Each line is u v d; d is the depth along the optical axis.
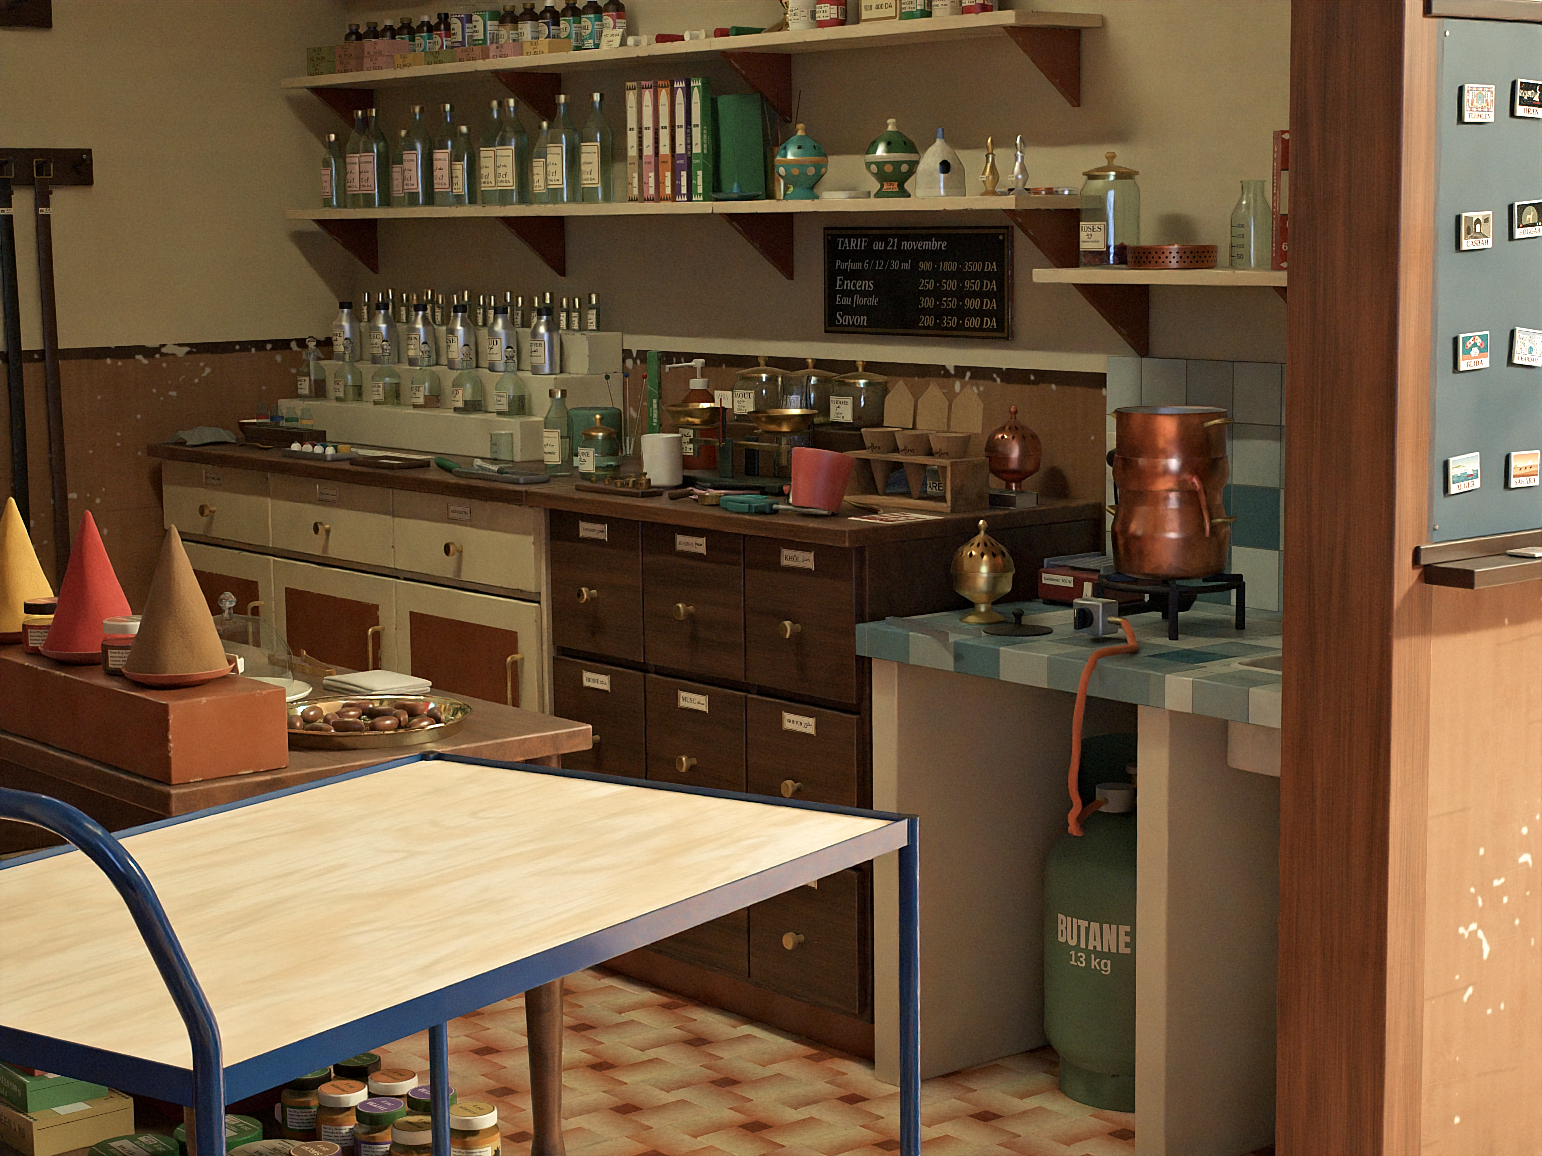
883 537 4.339
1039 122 4.687
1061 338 4.696
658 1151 4.081
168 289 6.186
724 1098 4.321
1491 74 3.340
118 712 2.962
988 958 4.461
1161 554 4.100
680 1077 4.430
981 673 4.081
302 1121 3.478
